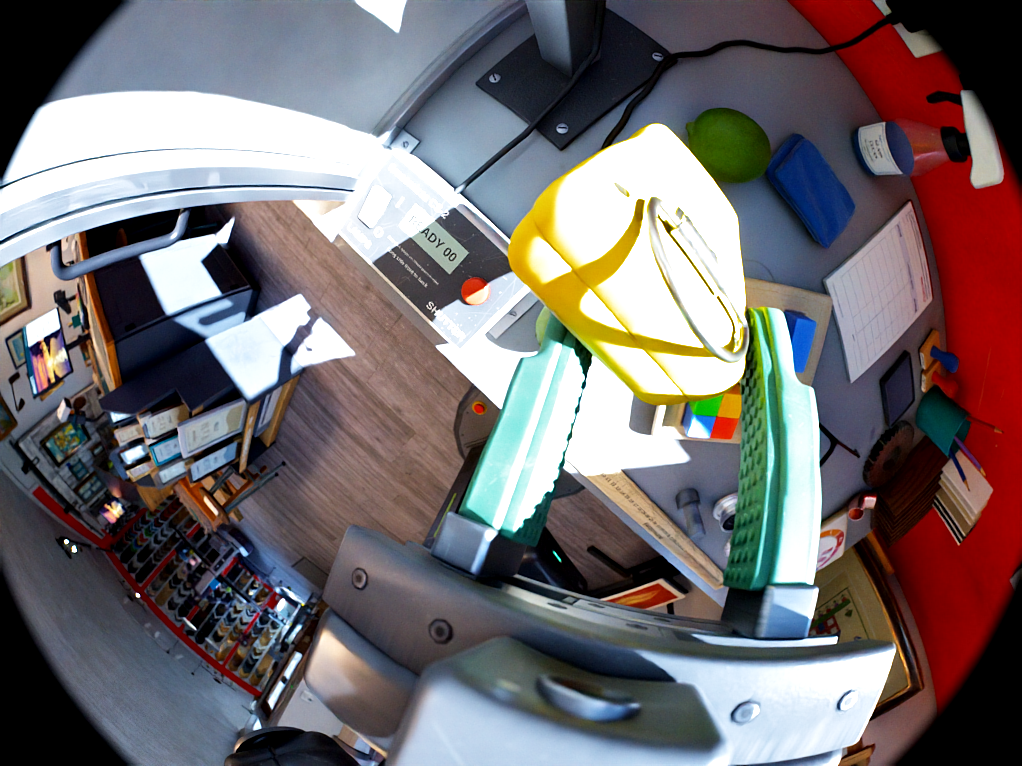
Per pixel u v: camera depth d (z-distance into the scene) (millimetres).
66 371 375
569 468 354
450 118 215
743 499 55
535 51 167
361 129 193
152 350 730
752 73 130
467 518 61
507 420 75
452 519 61
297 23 61
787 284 214
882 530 255
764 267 215
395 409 1416
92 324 471
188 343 954
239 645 3107
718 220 81
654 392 74
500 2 129
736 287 71
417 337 1227
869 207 143
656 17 127
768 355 59
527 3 95
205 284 948
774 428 51
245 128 103
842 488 285
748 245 212
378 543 54
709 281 56
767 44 101
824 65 83
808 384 229
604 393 304
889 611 222
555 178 227
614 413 312
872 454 244
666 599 1217
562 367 78
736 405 241
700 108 167
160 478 921
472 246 224
